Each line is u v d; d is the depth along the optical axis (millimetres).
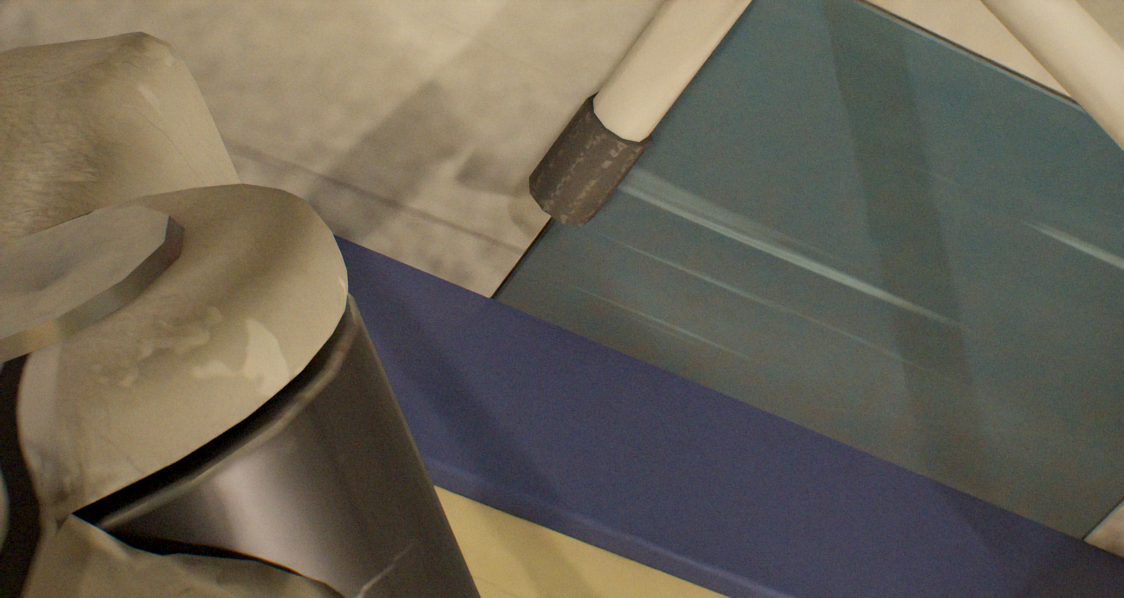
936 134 992
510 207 1009
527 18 954
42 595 57
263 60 963
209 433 61
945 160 1000
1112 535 1133
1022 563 1097
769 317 1048
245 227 66
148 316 62
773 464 1055
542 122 984
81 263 66
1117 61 827
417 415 961
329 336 64
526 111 980
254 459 62
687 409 1052
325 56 962
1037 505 1120
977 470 1106
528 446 982
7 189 80
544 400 1008
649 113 950
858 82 976
